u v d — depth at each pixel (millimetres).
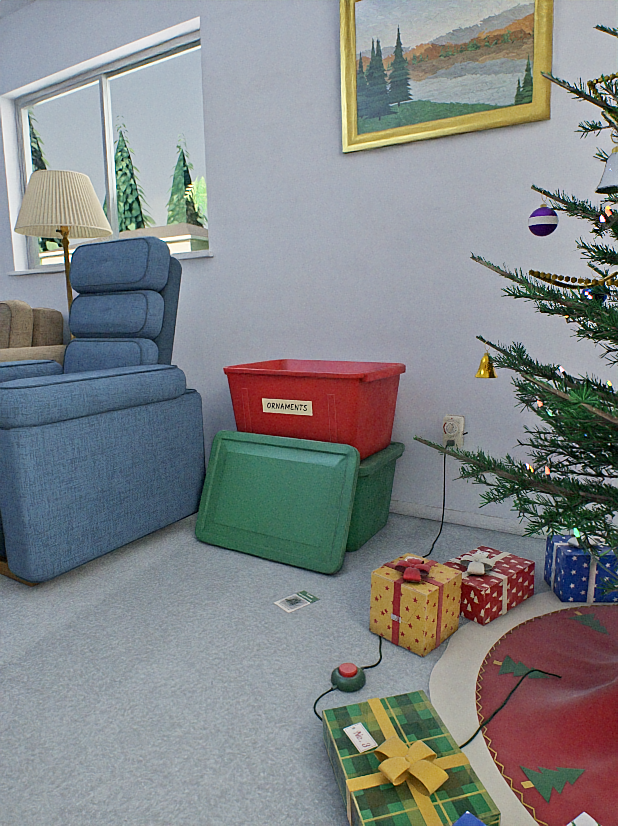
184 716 1093
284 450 1850
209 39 2284
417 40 1838
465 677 1189
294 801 893
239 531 1868
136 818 863
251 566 1754
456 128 1818
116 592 1598
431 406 2055
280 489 1821
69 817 864
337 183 2099
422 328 2023
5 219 3195
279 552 1768
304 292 2251
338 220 2123
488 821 773
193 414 1994
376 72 1929
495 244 1846
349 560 1785
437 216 1929
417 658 1268
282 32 2111
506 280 1847
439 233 1935
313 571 1713
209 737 1037
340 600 1536
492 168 1810
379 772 859
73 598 1565
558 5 1633
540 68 1664
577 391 681
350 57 1958
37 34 2813
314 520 1736
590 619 1395
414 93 1878
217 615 1469
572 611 1438
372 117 1968
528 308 1826
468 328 1938
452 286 1942
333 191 2113
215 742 1024
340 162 2079
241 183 2320
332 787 919
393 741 889
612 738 971
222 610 1494
